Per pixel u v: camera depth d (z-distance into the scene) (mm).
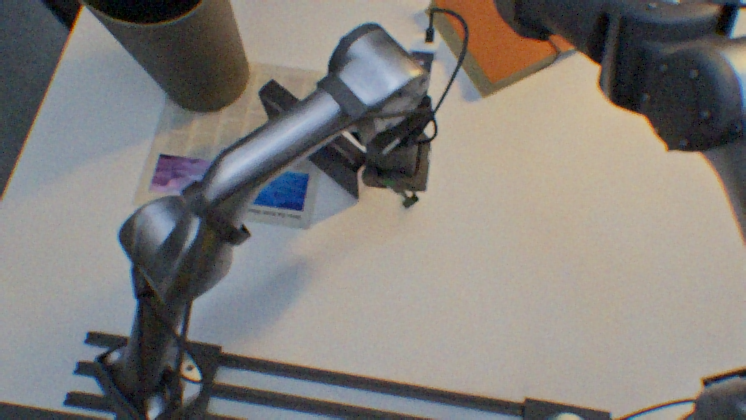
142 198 841
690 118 279
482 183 859
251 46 940
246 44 941
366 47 373
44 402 739
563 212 844
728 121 264
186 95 816
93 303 786
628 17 319
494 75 882
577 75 930
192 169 859
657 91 299
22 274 798
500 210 844
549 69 933
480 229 833
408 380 756
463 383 755
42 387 746
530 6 445
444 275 807
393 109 381
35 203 836
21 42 1984
